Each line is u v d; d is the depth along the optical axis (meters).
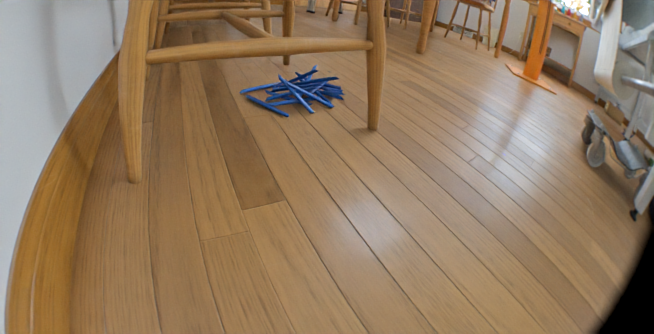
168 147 0.358
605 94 0.956
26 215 0.110
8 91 0.118
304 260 0.217
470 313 0.132
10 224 0.086
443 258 0.205
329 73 0.723
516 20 2.205
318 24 1.596
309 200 0.294
